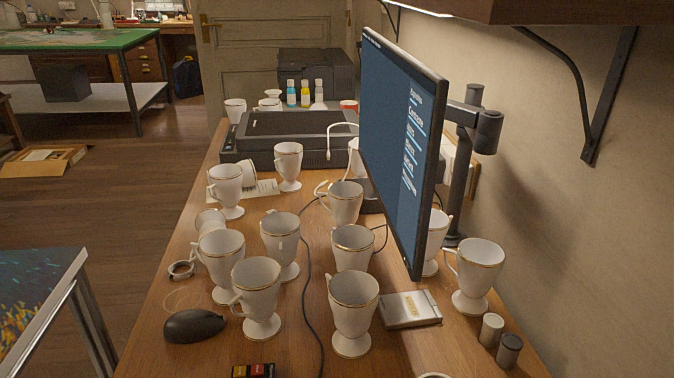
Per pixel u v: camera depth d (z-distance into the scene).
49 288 0.697
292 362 0.670
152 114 4.110
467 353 0.691
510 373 0.657
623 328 0.550
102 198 2.597
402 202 0.675
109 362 0.907
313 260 0.907
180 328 0.691
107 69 4.848
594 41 0.577
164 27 4.537
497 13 0.366
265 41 2.623
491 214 0.904
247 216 1.066
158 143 3.429
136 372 0.649
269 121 1.384
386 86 0.746
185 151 3.286
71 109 3.466
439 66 1.172
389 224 0.778
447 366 0.667
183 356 0.677
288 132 1.292
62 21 4.791
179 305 0.780
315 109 1.659
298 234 0.801
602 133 0.570
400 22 1.549
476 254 0.780
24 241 2.179
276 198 1.152
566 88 0.640
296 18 2.589
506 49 0.809
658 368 0.498
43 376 1.461
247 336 0.711
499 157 0.857
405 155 0.643
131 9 4.771
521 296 0.798
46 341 1.598
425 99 0.535
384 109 0.771
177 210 2.480
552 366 0.709
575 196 0.631
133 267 2.001
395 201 0.722
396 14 1.599
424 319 0.737
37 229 2.280
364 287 0.686
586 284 0.616
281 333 0.723
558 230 0.676
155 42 4.581
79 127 3.747
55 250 0.791
